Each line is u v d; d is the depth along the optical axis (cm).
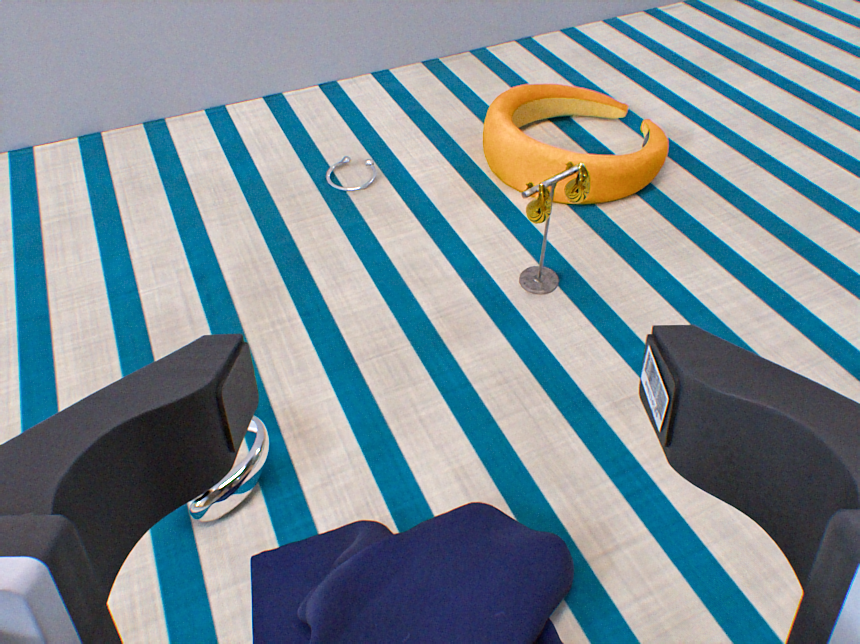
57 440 10.4
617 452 39.9
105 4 59.7
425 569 33.1
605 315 47.9
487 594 31.5
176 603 34.1
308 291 50.2
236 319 48.2
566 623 33.1
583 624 33.1
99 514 10.5
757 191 57.9
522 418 41.7
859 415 10.2
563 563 33.2
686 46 78.0
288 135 65.9
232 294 50.1
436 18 73.9
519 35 79.9
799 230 54.1
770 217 55.4
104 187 60.1
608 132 65.2
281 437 41.0
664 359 12.4
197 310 49.0
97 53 62.0
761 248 52.7
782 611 33.4
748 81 71.7
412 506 37.6
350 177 60.6
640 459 39.5
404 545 34.0
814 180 58.9
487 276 51.0
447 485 38.5
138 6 60.9
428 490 38.3
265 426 39.7
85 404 11.4
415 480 38.8
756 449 10.9
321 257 52.9
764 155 61.8
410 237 54.5
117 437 10.8
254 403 14.2
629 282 50.2
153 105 67.2
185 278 51.4
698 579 34.5
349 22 70.0
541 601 31.4
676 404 12.0
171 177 61.1
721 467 11.6
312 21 68.3
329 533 35.7
